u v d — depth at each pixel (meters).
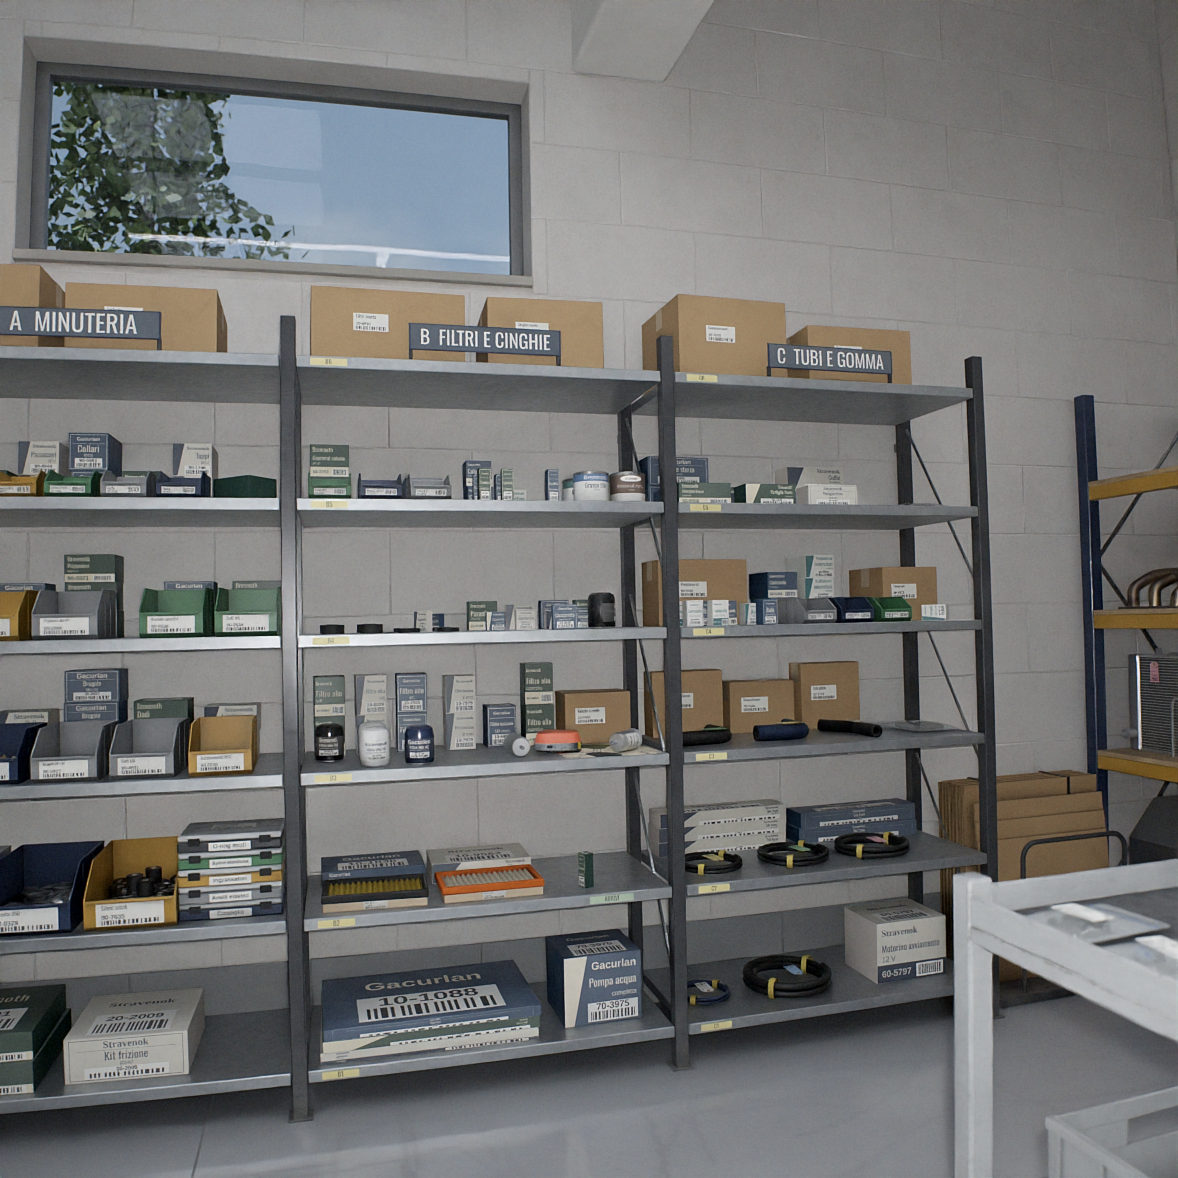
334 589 2.804
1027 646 3.395
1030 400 3.439
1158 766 3.073
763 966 2.891
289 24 2.827
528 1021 2.484
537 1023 2.490
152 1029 2.298
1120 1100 1.009
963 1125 0.978
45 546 2.611
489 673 2.909
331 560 2.805
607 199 3.060
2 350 2.195
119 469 2.581
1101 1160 0.909
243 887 2.342
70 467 2.443
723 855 2.811
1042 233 3.484
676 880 2.561
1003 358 3.416
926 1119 2.235
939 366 3.346
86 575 2.505
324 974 2.755
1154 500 3.566
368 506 2.396
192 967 2.666
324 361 2.381
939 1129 2.187
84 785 2.207
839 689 3.070
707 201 3.147
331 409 2.820
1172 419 3.605
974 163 3.419
